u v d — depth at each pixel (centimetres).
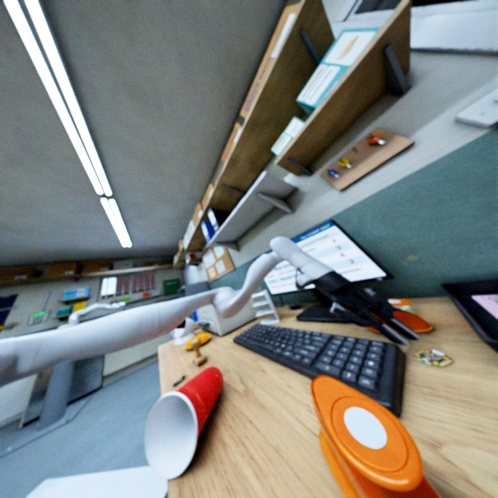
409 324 25.5
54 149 99.9
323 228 47.5
